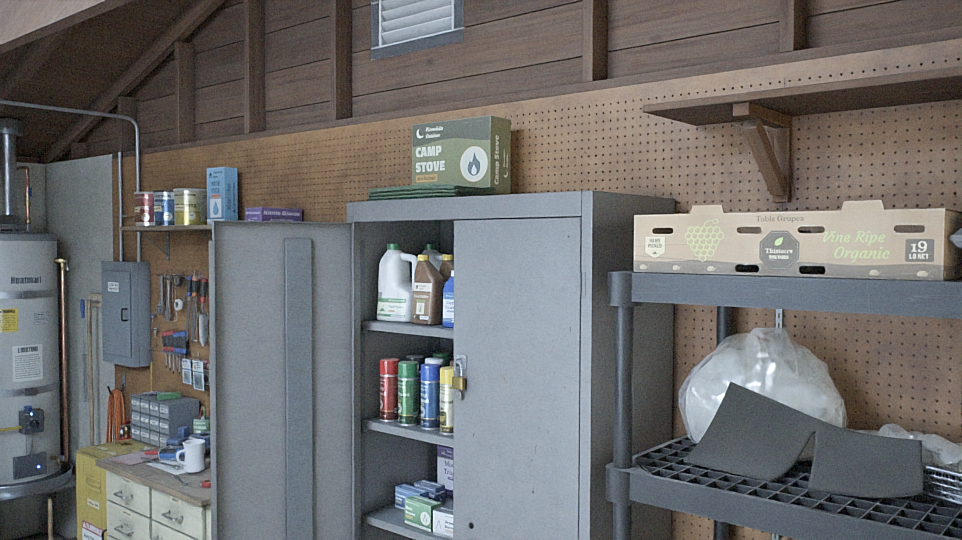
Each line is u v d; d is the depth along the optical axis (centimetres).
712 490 161.1
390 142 306.0
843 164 200.8
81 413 486.2
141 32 408.5
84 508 383.9
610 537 207.0
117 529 339.3
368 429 264.6
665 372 227.4
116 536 348.0
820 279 146.5
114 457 355.4
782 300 151.1
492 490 219.3
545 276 205.9
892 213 141.2
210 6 385.2
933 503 156.7
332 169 328.4
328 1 341.7
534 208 207.6
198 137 410.7
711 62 232.3
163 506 320.9
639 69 247.3
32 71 402.6
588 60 248.7
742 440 180.8
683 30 237.6
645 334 218.1
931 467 157.0
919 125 189.6
